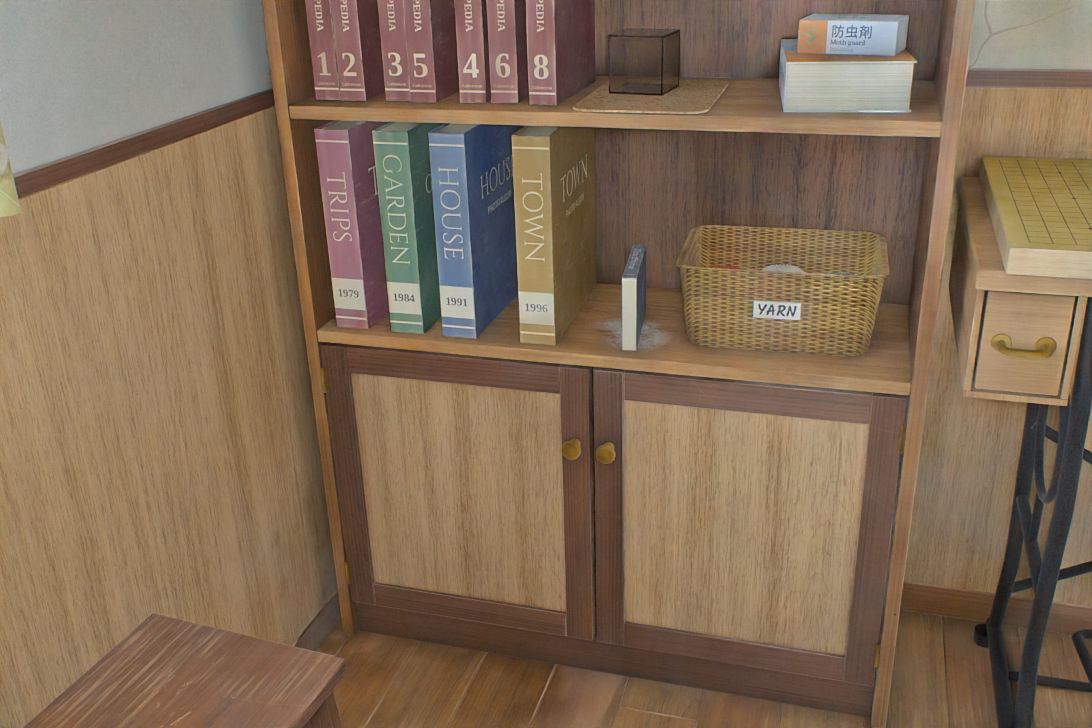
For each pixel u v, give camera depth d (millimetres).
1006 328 1187
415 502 1677
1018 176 1388
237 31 1420
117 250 1225
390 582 1757
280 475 1627
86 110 1161
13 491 1104
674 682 1687
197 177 1359
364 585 1768
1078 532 1697
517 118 1377
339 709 1662
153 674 1109
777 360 1444
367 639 1816
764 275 1411
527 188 1433
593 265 1707
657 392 1474
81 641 1225
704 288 1446
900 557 1466
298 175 1506
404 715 1645
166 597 1375
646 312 1623
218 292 1427
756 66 1547
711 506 1527
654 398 1479
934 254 1293
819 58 1306
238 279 1470
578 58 1474
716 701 1652
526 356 1511
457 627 1771
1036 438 1495
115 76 1200
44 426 1139
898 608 1498
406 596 1752
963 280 1347
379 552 1739
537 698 1670
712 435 1482
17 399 1098
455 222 1483
